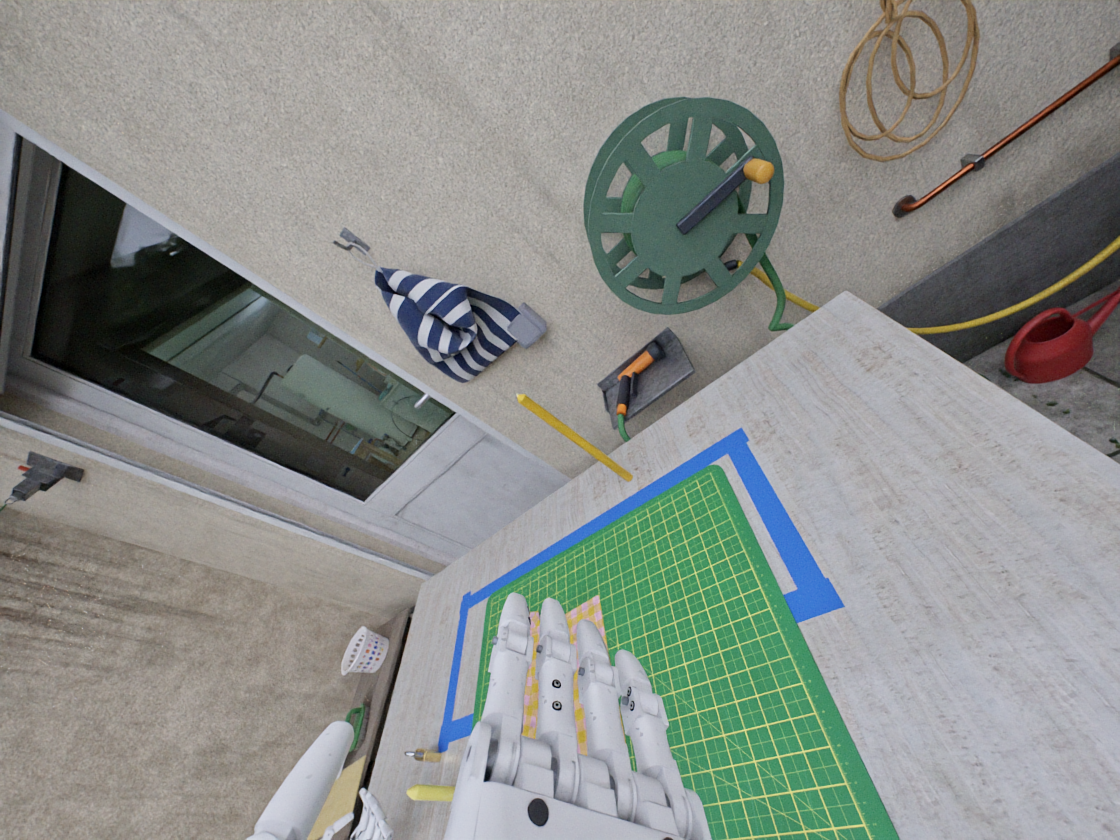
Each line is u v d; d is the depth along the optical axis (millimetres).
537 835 95
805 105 741
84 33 635
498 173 789
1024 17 675
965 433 410
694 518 590
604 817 106
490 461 1605
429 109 718
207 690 1482
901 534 403
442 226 849
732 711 423
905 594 376
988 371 1098
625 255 849
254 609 1716
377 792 784
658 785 125
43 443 1218
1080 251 949
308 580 1804
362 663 1781
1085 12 675
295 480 1608
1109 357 937
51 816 1126
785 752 375
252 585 1758
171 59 659
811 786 350
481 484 1697
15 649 1233
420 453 1540
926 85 730
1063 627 301
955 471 399
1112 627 285
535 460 1382
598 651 174
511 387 1139
